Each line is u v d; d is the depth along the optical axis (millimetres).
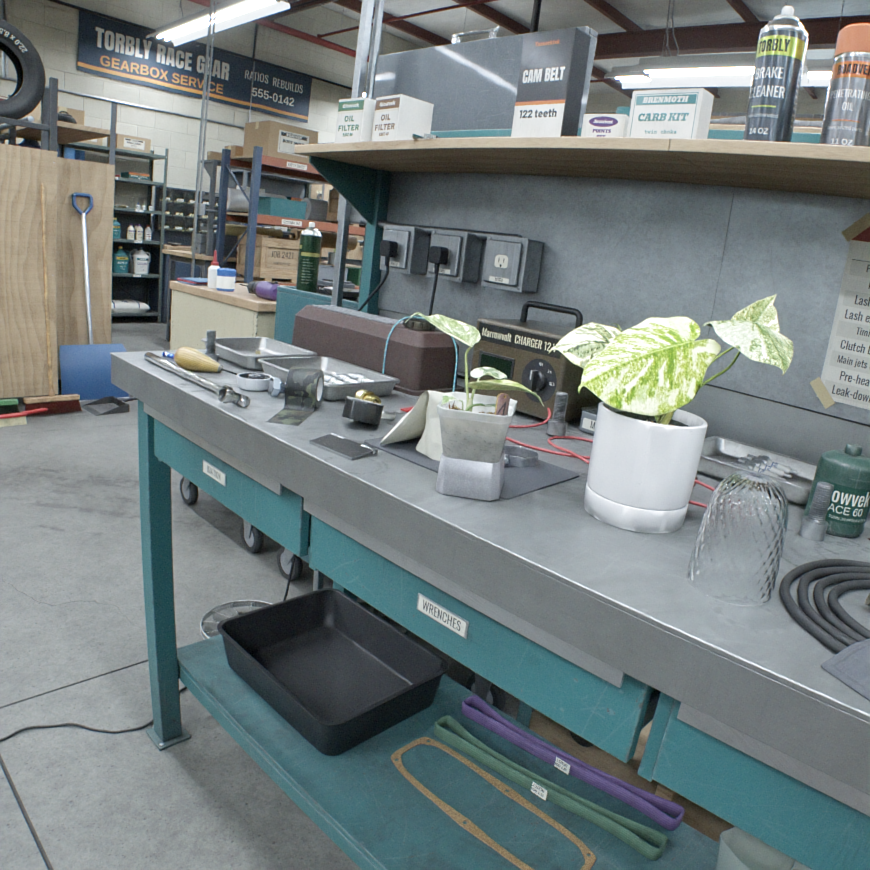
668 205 1120
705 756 550
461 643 732
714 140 809
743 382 1074
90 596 1963
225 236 5780
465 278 1386
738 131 1012
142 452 1261
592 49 1249
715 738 542
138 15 6678
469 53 1414
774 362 647
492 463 718
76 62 6373
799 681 450
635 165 1005
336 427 929
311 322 1388
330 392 1061
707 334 1105
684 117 909
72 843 1138
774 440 1059
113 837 1169
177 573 2197
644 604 541
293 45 8156
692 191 1088
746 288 1051
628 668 541
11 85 6004
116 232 6840
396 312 1607
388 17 8349
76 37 6301
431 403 817
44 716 1439
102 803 1240
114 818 1212
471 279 1400
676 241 1119
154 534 1298
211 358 1210
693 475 703
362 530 751
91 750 1370
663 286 1146
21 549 2156
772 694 461
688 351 687
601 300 1230
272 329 2179
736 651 483
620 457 686
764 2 6287
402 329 1230
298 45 8207
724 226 1061
